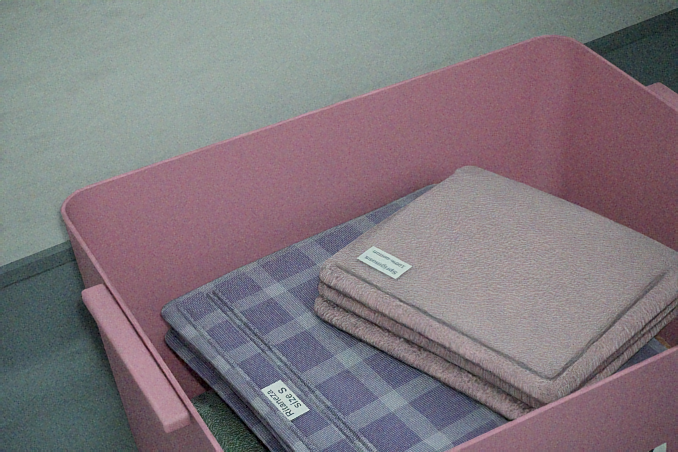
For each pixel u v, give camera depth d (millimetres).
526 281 858
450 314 836
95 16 929
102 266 924
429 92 997
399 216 920
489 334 820
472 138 1040
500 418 823
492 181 947
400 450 804
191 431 743
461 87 1010
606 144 1019
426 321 833
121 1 934
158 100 995
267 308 914
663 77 1306
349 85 1091
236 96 1033
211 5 977
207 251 964
